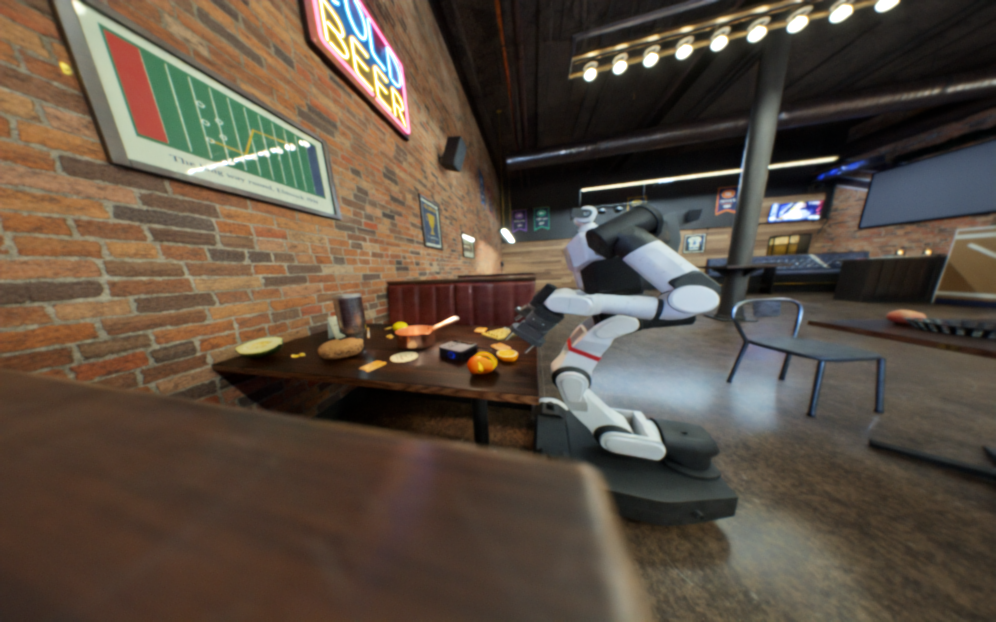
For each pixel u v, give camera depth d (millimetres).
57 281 607
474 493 57
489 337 1068
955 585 614
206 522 53
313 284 1312
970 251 3633
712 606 596
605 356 2264
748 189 3061
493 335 1059
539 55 3609
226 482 63
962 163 4515
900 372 1719
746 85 4475
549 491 57
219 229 922
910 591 607
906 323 1001
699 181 7189
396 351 942
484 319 1720
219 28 933
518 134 5772
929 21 3384
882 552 689
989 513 778
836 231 6463
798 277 5829
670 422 897
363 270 1699
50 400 114
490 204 6724
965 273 3679
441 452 70
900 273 4076
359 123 1684
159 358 770
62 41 619
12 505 59
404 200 2259
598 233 584
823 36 3544
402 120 2115
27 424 95
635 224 564
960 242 3717
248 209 1018
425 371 738
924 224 5008
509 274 3540
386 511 54
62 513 56
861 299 4269
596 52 2271
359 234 1666
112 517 55
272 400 1098
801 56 3881
